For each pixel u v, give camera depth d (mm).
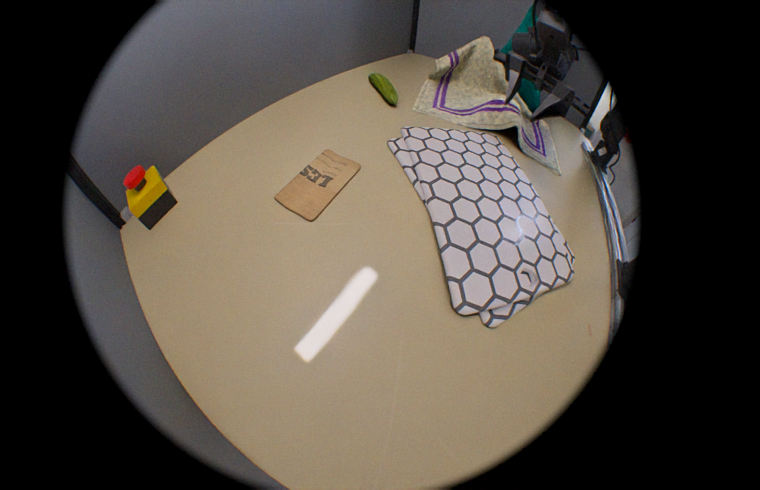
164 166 296
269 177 293
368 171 296
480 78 447
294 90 468
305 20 355
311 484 83
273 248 228
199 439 78
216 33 237
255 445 104
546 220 225
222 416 118
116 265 169
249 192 277
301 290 201
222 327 174
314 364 159
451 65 439
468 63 443
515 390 125
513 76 202
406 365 157
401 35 665
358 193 273
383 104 422
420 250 225
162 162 289
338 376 153
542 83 188
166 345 151
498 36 504
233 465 73
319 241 233
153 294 184
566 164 335
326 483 84
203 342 161
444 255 204
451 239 214
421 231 239
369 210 257
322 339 173
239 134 369
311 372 155
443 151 301
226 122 370
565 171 319
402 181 285
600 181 281
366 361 161
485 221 226
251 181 290
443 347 164
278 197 257
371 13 480
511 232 216
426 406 132
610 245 197
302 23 356
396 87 488
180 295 188
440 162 285
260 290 199
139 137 227
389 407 135
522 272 193
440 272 209
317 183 276
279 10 294
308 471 93
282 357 162
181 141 305
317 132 357
